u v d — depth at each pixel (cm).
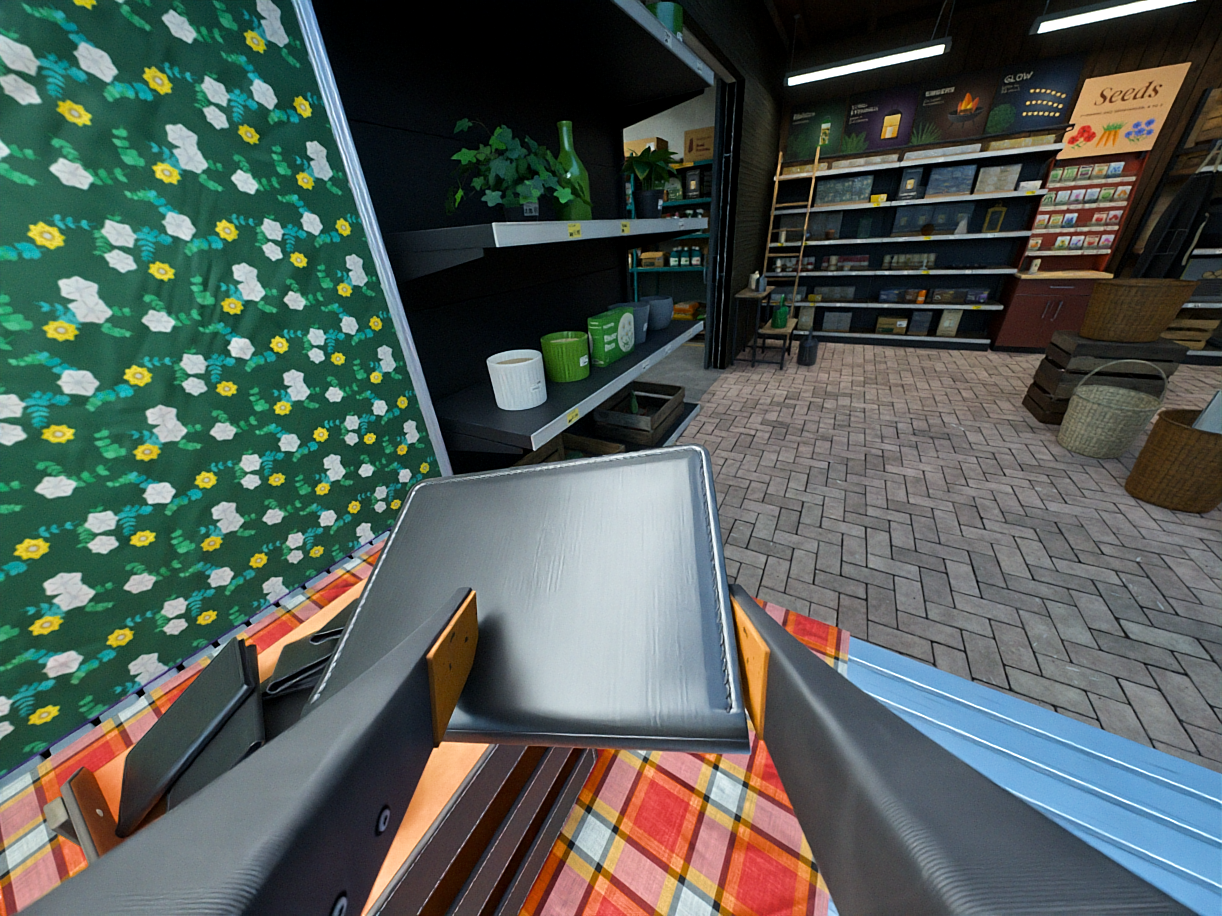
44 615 51.5
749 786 45.5
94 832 26.8
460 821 27.4
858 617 162.4
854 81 433.2
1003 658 144.3
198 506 62.3
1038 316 412.0
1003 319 429.1
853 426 309.1
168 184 53.6
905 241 466.6
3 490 47.2
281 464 70.7
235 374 63.1
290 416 70.5
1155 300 245.7
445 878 33.4
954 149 392.1
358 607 12.1
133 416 54.8
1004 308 432.3
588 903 38.3
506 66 117.0
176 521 60.5
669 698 8.3
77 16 45.5
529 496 13.1
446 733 9.2
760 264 517.4
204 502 62.8
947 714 50.8
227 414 63.2
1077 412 251.8
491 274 125.7
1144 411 229.8
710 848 41.2
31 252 45.8
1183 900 36.3
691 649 8.9
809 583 179.5
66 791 28.3
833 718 6.0
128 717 56.8
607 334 131.9
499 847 32.4
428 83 98.0
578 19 96.2
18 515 48.4
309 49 62.8
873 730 5.7
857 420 317.5
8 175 43.7
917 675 55.3
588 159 158.4
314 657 35.3
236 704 32.0
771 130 441.2
